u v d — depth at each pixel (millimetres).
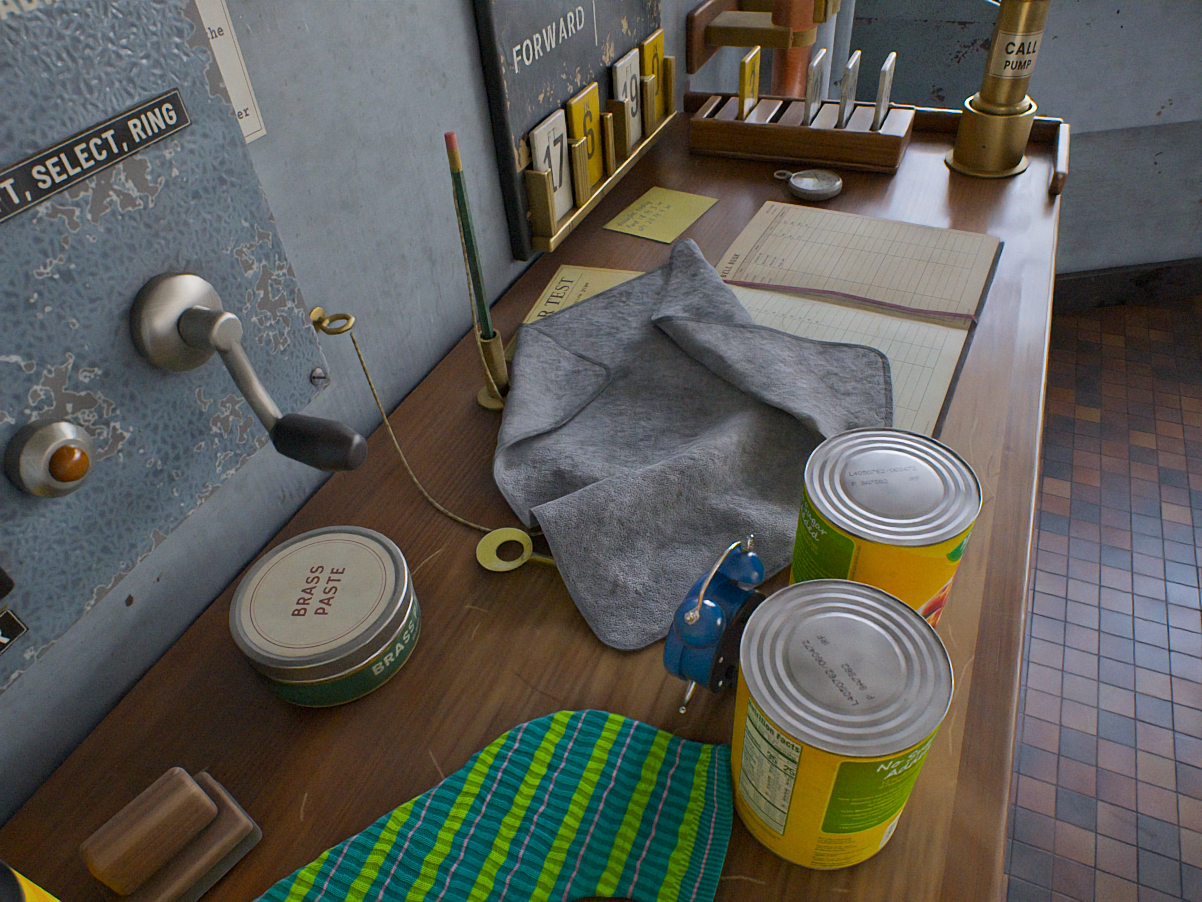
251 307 303
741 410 542
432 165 578
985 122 765
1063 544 1571
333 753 396
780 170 823
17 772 389
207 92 264
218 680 433
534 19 625
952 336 592
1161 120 1738
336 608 411
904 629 303
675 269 693
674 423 553
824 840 316
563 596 455
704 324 595
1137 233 2018
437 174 586
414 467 547
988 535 461
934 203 760
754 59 841
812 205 777
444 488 529
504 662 426
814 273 669
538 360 604
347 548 441
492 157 647
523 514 501
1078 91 1678
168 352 265
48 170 223
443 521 507
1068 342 2041
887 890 329
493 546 480
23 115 215
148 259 259
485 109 622
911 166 823
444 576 474
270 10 420
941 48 1251
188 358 272
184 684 433
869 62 1307
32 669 384
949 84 1279
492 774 376
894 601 313
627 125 785
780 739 283
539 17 631
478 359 634
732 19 997
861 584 319
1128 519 1603
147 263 259
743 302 646
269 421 284
